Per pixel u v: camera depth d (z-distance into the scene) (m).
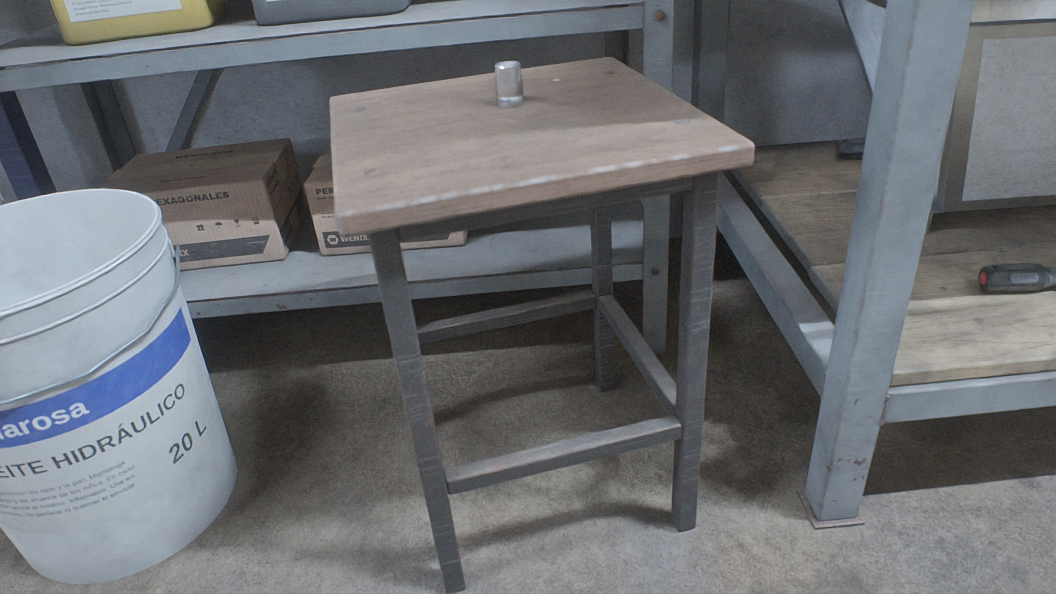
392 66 1.203
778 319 0.866
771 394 0.978
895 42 0.537
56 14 0.871
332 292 1.001
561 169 0.532
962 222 0.939
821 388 0.750
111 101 1.198
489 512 0.839
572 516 0.825
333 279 1.018
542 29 0.832
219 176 1.042
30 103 1.205
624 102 0.661
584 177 0.528
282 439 0.975
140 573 0.796
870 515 0.790
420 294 1.009
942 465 0.843
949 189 0.869
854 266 0.644
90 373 0.666
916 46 0.519
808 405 0.953
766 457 0.879
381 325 1.202
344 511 0.856
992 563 0.723
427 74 1.213
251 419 1.017
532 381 1.044
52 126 1.227
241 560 0.804
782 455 0.880
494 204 0.520
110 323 0.676
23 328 0.618
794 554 0.755
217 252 1.065
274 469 0.926
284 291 1.000
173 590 0.774
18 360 0.628
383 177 0.546
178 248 0.797
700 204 0.587
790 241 0.945
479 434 0.956
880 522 0.781
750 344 1.079
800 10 1.183
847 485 0.754
